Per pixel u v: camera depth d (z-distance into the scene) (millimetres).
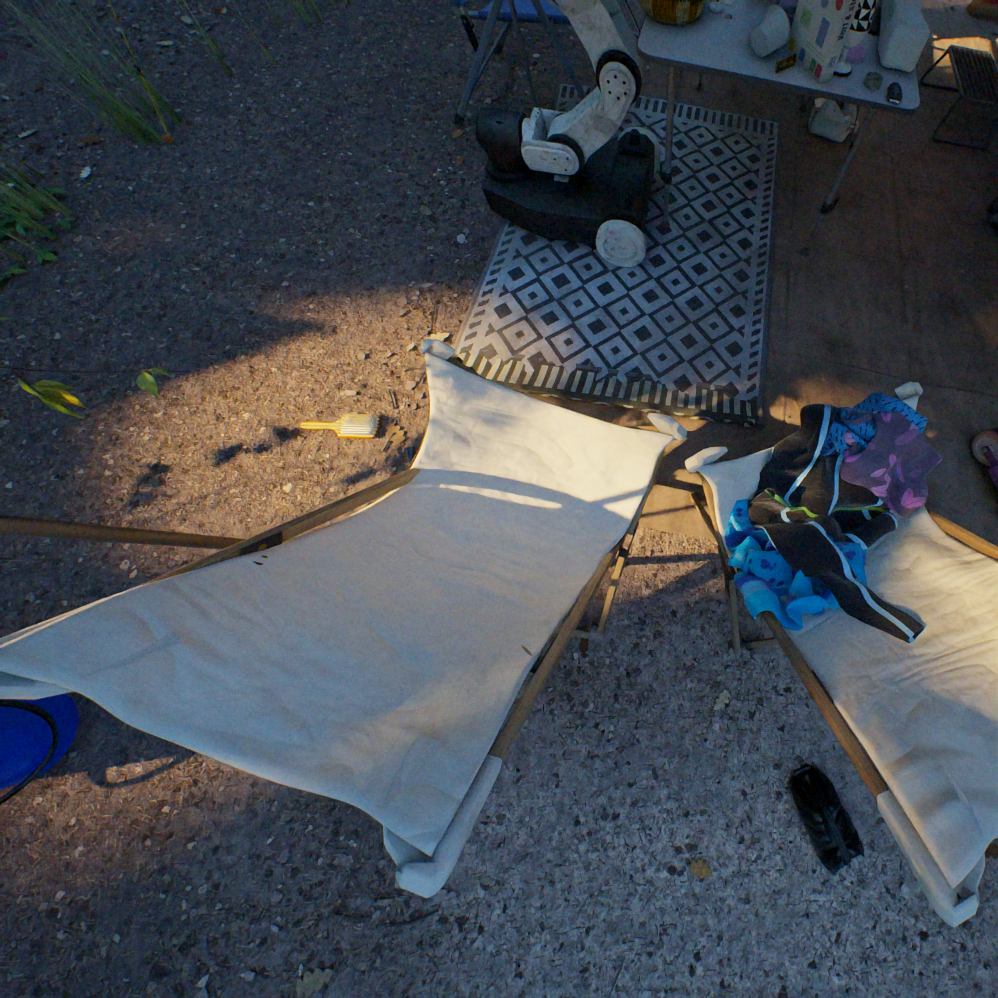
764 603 804
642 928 991
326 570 655
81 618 431
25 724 905
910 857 437
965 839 440
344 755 467
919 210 1953
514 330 1492
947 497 1471
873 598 855
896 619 790
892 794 491
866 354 1637
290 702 504
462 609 715
